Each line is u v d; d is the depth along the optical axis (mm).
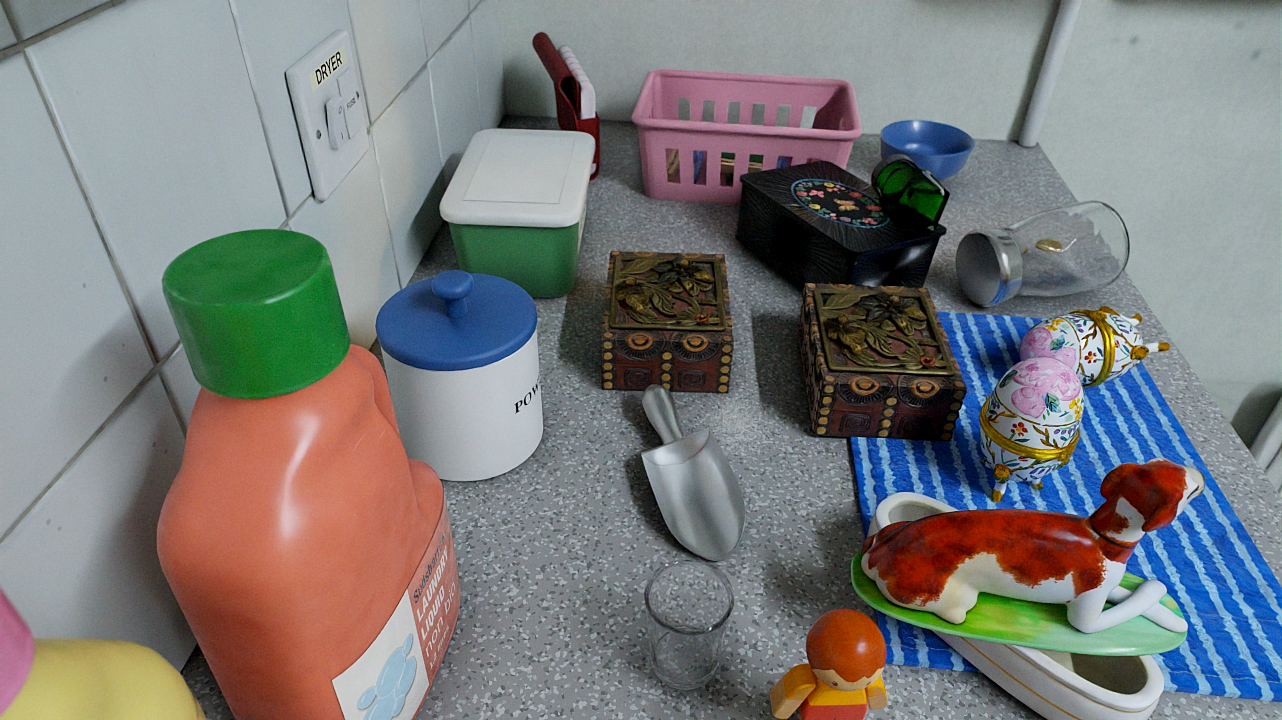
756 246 813
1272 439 1220
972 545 419
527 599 504
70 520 371
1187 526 555
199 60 440
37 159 340
